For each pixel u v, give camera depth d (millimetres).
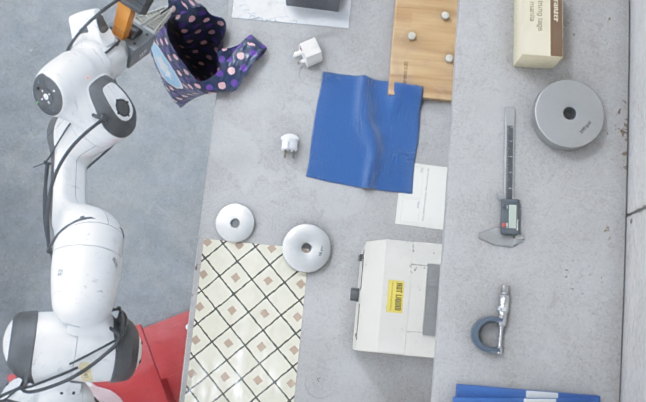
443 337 1277
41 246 2645
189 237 2658
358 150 1792
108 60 1384
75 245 1228
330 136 1798
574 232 1311
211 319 1719
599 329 1283
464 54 1366
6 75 2754
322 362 1708
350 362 1709
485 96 1352
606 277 1298
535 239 1308
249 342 1712
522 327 1282
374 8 1858
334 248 1753
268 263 1745
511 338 1278
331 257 1750
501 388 1253
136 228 2661
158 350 2576
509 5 1384
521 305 1288
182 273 2635
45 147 2708
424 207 1772
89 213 1261
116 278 1254
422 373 1706
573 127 1316
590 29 1378
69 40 2780
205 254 1746
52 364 1233
